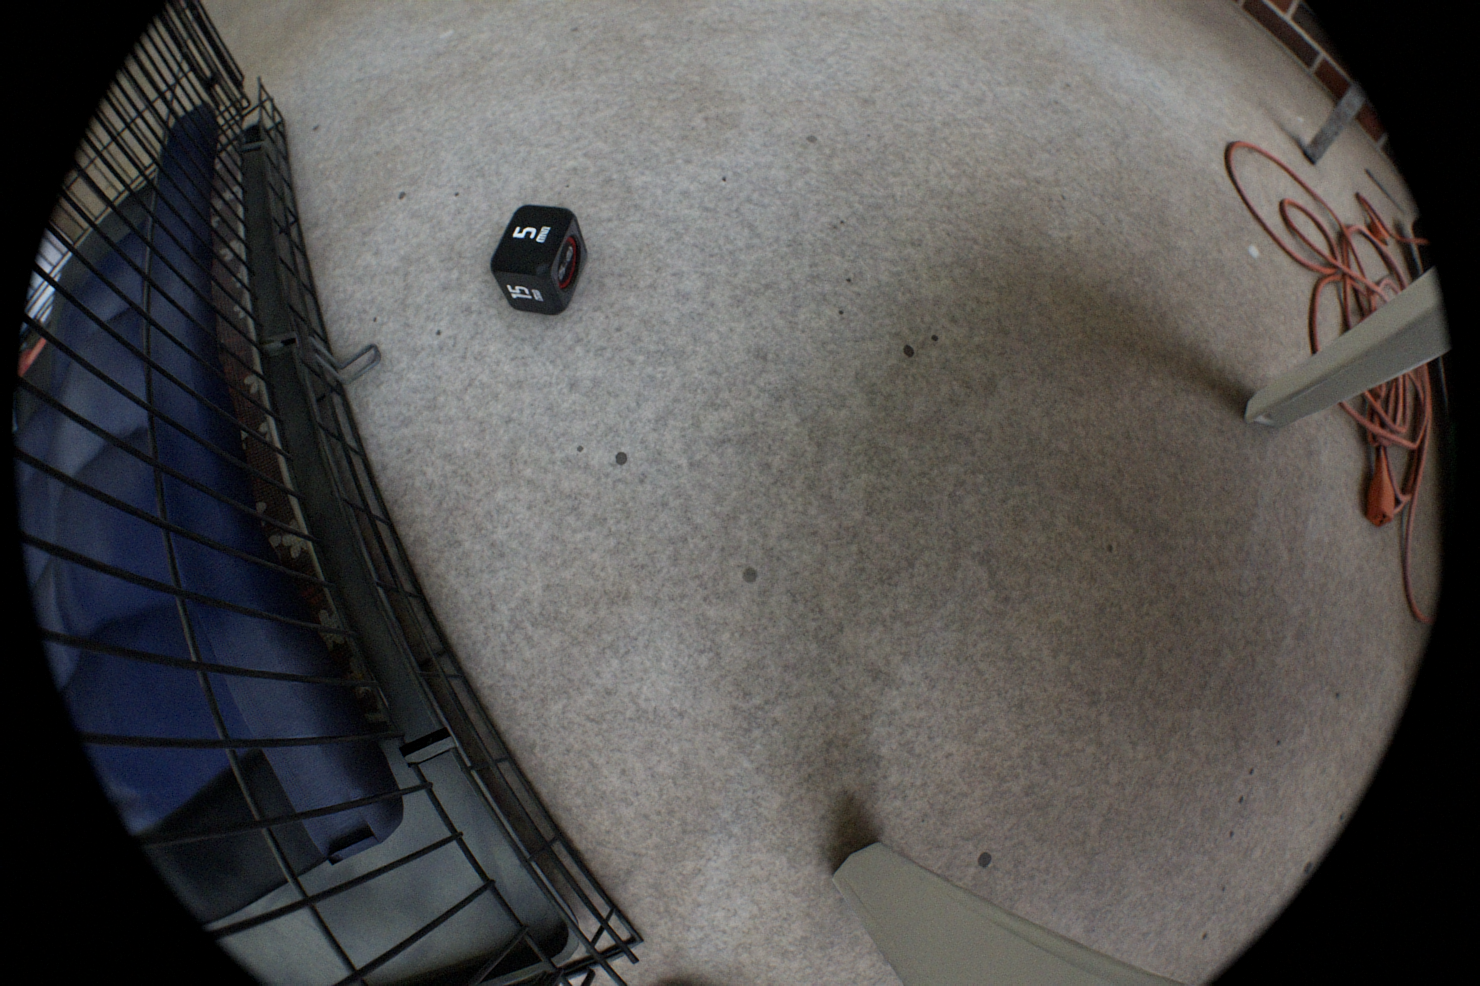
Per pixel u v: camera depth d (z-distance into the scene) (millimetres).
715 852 353
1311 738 349
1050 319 487
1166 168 565
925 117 570
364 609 394
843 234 513
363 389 467
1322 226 549
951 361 472
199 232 331
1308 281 521
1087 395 463
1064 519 429
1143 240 523
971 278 500
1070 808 354
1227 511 428
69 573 263
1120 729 373
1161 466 442
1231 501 431
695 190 530
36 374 397
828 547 424
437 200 535
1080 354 476
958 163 547
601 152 549
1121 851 338
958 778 368
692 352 474
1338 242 553
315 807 232
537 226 440
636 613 409
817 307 488
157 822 248
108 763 240
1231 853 322
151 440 193
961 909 215
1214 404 462
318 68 648
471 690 382
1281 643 384
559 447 449
